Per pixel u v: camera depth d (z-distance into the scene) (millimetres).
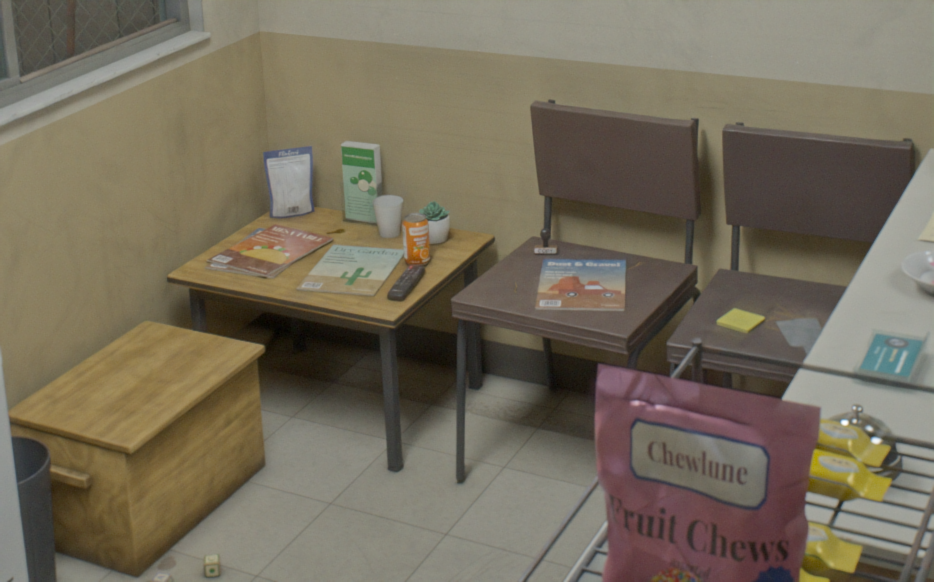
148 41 3850
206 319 4077
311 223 4094
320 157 4209
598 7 3697
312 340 4352
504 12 3825
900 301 1783
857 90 3433
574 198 3759
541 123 3729
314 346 4315
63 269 3555
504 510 3460
